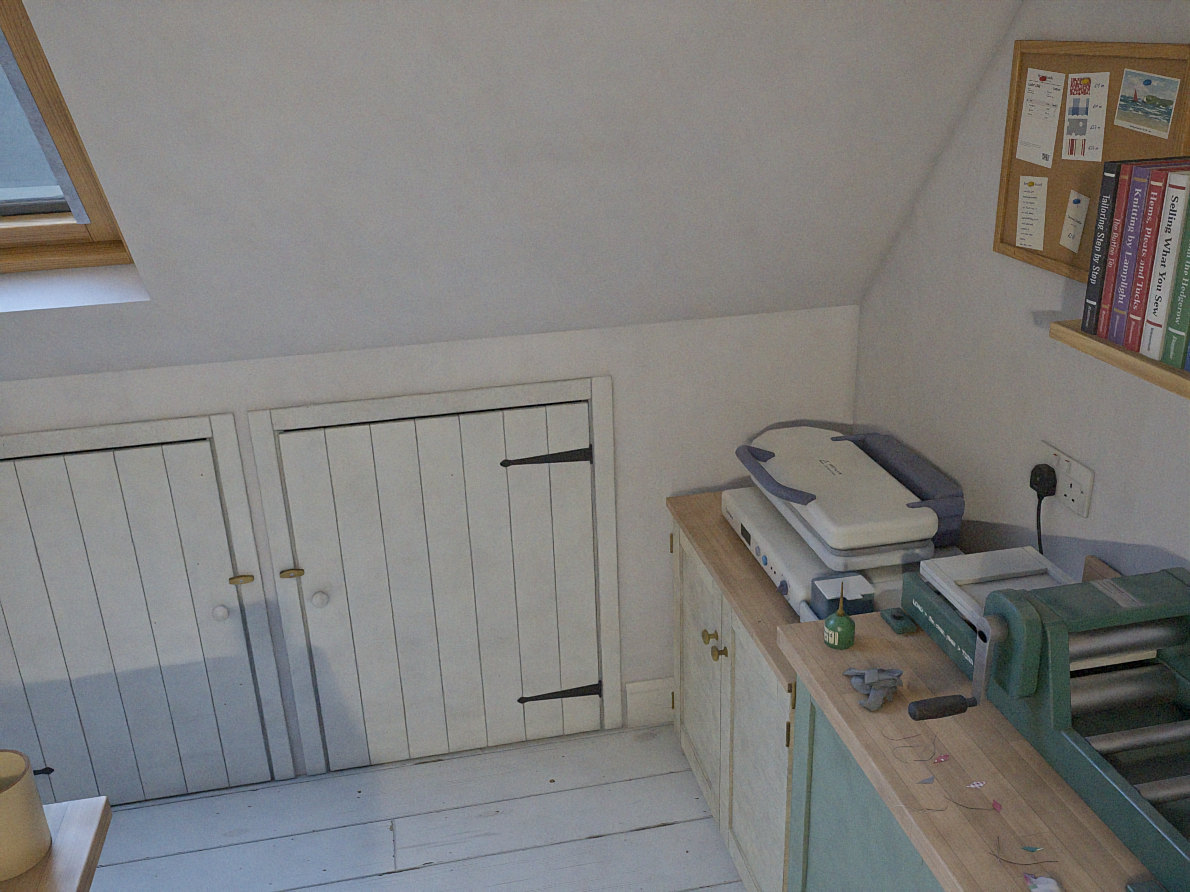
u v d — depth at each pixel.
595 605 2.710
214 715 2.608
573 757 2.760
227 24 1.583
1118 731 1.377
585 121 1.883
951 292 2.149
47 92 1.775
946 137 2.091
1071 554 1.851
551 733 2.825
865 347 2.566
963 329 2.119
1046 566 1.648
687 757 2.619
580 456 2.550
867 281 2.489
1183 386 1.217
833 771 1.628
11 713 2.500
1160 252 1.254
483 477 2.522
